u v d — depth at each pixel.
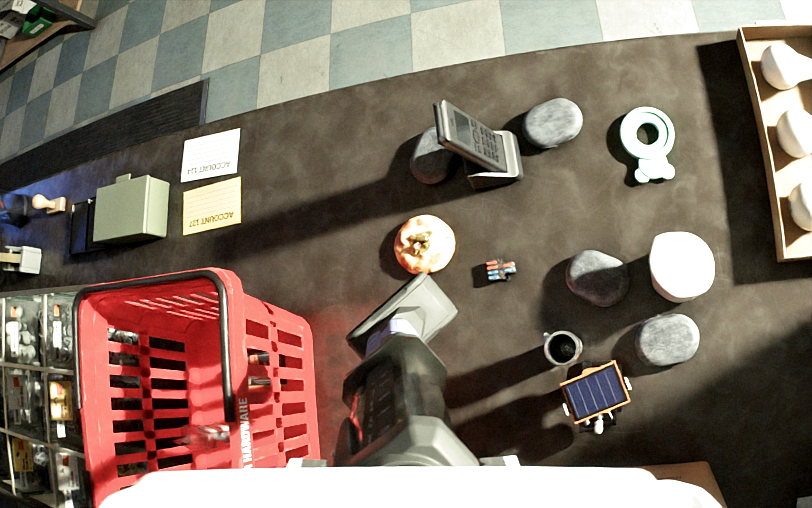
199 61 2.202
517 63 0.768
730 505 0.586
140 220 0.927
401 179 0.812
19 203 1.212
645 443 0.643
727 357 0.618
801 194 0.554
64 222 1.115
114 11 2.548
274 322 0.732
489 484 0.058
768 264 0.611
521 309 0.726
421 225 0.772
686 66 0.677
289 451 0.821
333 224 0.844
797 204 0.559
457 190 0.778
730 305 0.625
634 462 0.644
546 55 0.753
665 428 0.636
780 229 0.577
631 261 0.680
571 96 0.734
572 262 0.690
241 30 2.135
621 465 0.650
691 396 0.629
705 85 0.664
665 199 0.672
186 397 0.871
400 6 1.865
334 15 1.965
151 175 1.012
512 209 0.746
